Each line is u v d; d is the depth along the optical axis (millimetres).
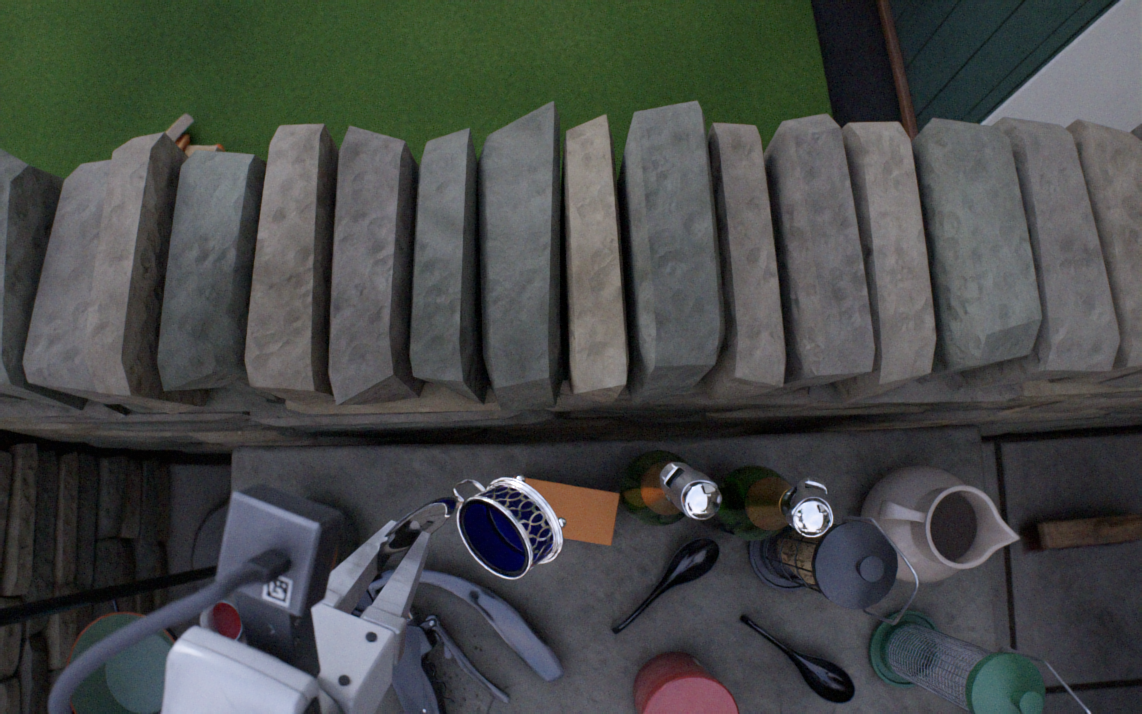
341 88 1773
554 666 786
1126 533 1470
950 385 747
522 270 620
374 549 435
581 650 817
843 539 629
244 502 266
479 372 679
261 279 613
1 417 826
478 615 826
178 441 1165
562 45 1791
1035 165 608
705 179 608
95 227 642
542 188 632
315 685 268
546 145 639
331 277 655
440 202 628
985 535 700
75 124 1769
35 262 639
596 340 606
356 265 610
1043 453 1623
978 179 604
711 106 1753
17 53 1821
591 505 704
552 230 626
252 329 600
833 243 606
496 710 803
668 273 586
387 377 606
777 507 584
